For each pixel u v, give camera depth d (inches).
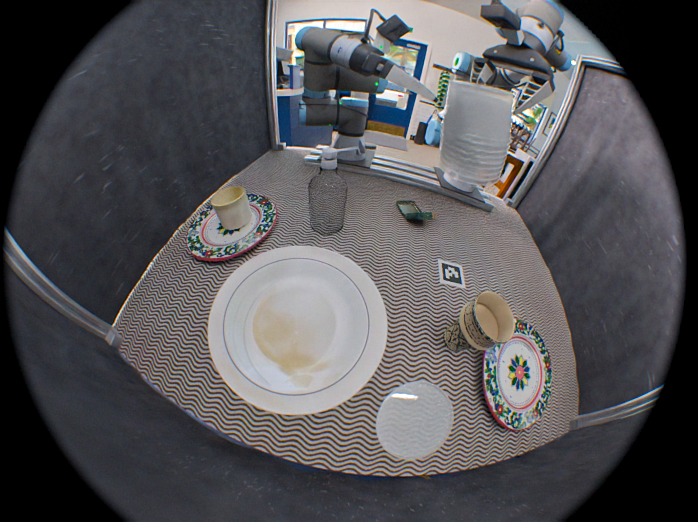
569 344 10.40
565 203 13.89
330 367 8.15
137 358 7.56
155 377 7.30
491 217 21.59
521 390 8.22
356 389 6.97
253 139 22.70
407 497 3.87
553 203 16.27
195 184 15.89
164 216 13.08
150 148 8.88
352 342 8.90
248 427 7.12
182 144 12.12
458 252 16.41
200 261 13.21
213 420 6.88
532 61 2.83
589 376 6.43
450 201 22.19
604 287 7.60
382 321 9.03
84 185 4.21
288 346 8.74
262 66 16.12
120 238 8.67
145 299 10.33
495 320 9.06
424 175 23.84
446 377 9.67
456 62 10.23
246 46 11.47
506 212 23.62
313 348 8.83
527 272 15.96
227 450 5.23
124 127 5.61
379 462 6.57
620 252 5.71
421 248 16.17
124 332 8.25
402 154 105.96
